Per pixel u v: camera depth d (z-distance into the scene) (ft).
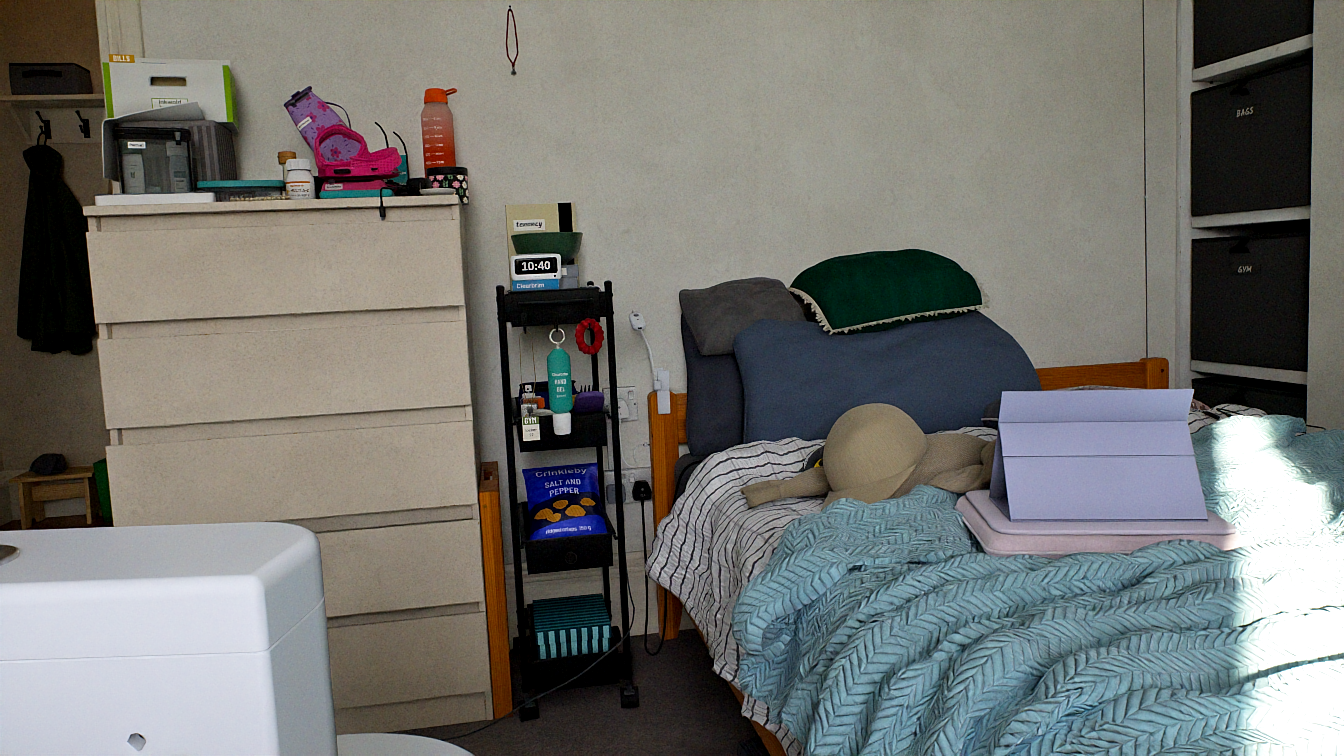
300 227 6.073
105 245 5.867
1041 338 8.663
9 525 13.192
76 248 13.218
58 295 13.009
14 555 1.568
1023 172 8.486
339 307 6.161
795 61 8.005
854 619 3.494
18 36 13.052
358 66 7.357
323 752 1.610
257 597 1.408
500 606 6.593
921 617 3.290
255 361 6.093
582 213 7.782
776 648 4.015
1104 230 8.688
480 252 7.656
